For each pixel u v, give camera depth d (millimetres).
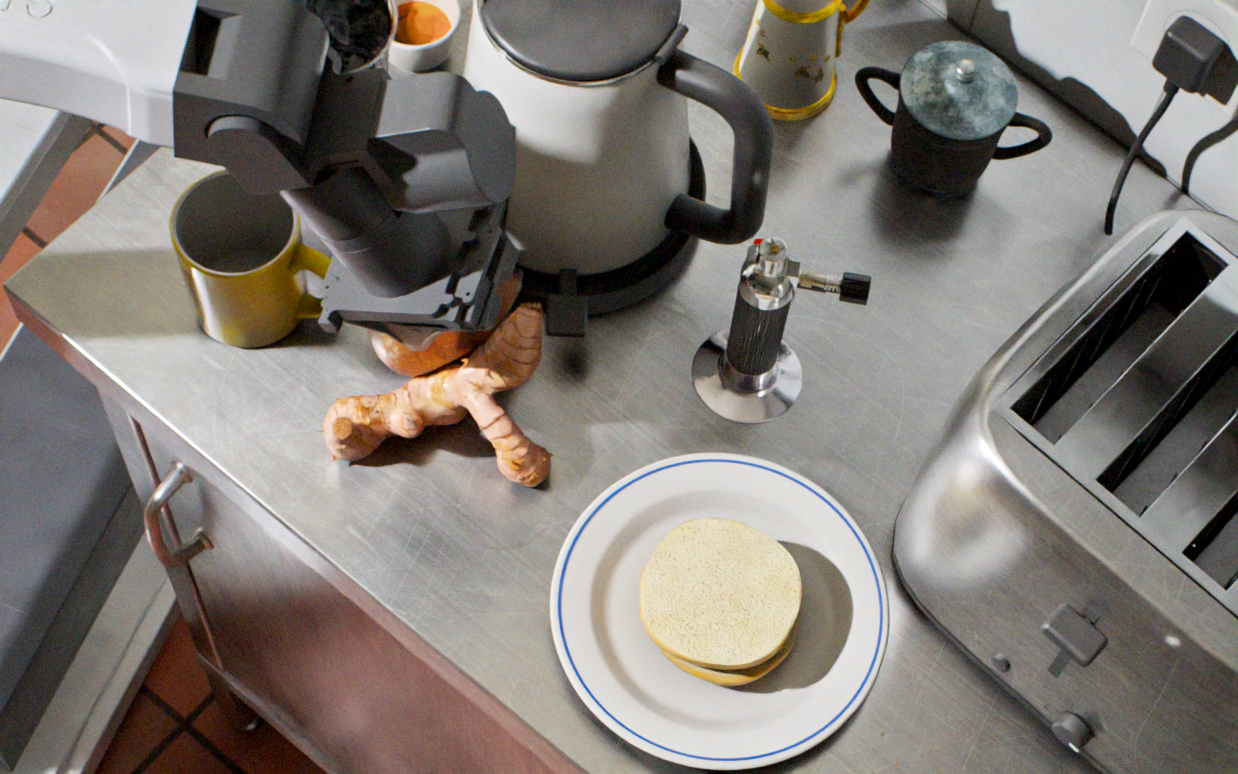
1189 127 1405
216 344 1320
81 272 1327
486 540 1293
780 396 1350
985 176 1439
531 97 1191
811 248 1400
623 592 1283
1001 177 1440
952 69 1351
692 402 1346
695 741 1242
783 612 1253
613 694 1247
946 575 1244
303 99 987
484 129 1029
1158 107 1340
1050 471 1143
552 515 1305
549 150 1225
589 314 1357
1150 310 1272
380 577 1275
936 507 1210
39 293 1318
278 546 1485
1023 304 1404
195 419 1299
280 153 987
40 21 952
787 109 1427
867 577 1294
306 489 1291
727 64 1447
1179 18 1274
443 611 1272
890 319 1387
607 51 1173
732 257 1389
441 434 1316
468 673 1260
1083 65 1429
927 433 1359
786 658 1280
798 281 1240
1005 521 1154
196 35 997
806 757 1267
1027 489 1138
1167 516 1141
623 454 1326
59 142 1407
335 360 1326
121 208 1347
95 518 1955
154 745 2138
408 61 1379
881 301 1391
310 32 995
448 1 1391
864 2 1372
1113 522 1136
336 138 1012
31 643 1903
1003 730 1289
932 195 1425
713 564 1258
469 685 1273
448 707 1501
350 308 1131
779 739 1249
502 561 1289
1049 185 1443
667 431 1336
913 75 1360
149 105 968
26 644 1902
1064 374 1224
